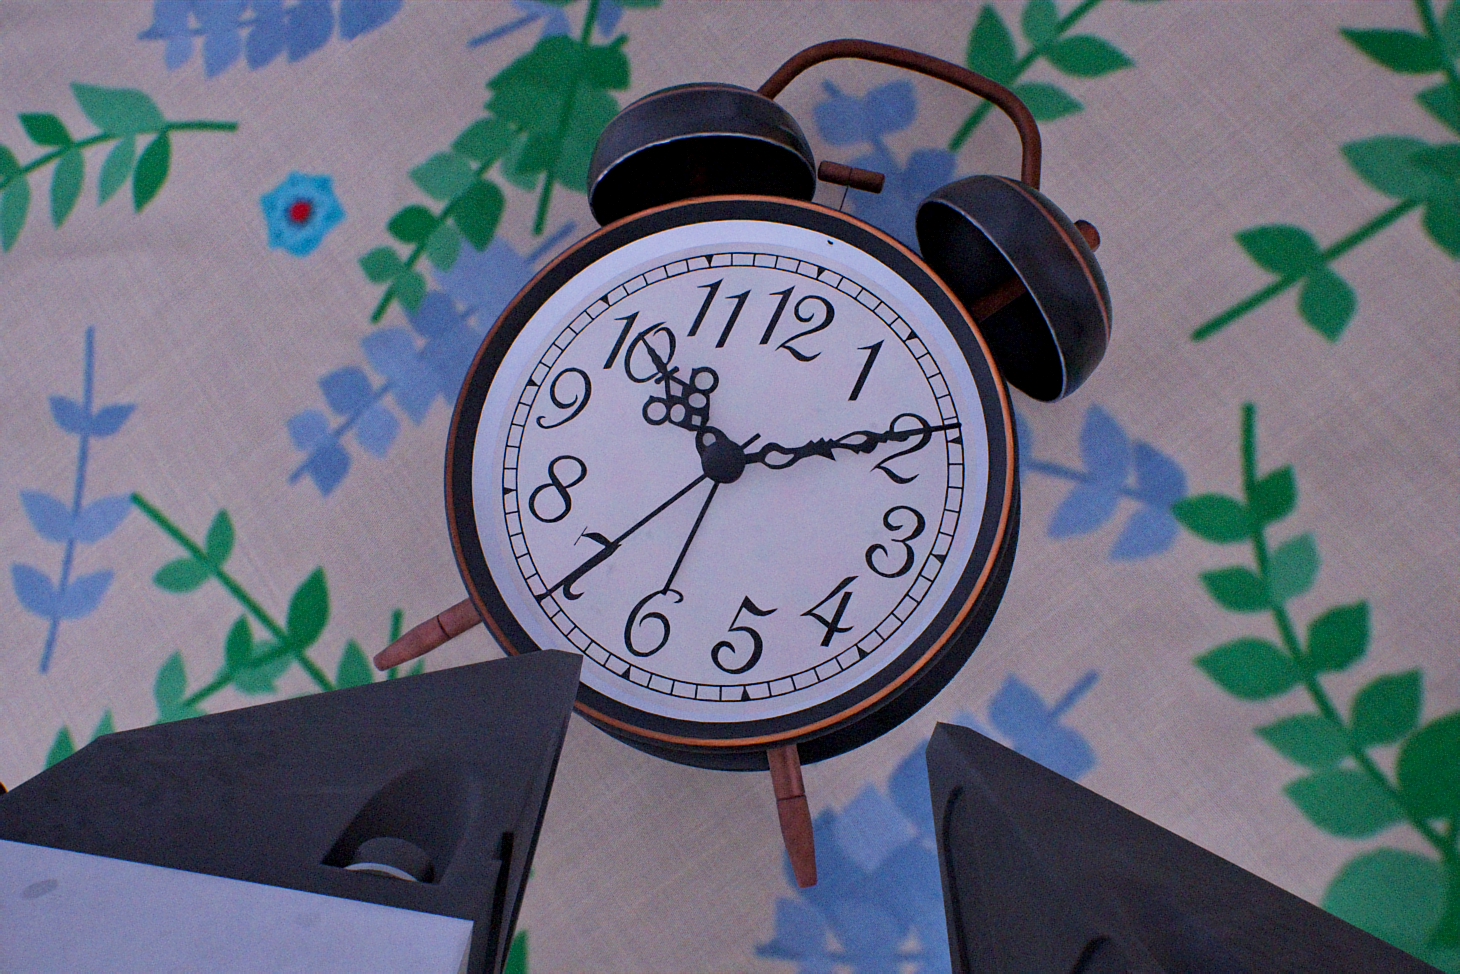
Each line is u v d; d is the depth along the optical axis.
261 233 0.287
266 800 0.070
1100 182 0.247
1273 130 0.241
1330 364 0.233
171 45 0.300
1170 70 0.247
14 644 0.284
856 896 0.236
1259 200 0.240
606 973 0.244
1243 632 0.229
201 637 0.274
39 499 0.289
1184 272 0.241
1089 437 0.240
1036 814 0.100
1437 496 0.225
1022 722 0.235
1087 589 0.236
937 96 0.257
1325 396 0.232
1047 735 0.234
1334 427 0.231
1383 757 0.221
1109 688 0.232
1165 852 0.096
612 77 0.273
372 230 0.280
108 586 0.281
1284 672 0.226
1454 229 0.232
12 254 0.301
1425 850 0.217
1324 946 0.082
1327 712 0.224
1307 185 0.238
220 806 0.068
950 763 0.118
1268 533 0.231
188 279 0.289
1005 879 0.095
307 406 0.277
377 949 0.055
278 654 0.270
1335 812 0.221
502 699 0.101
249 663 0.271
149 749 0.074
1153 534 0.235
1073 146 0.249
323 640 0.268
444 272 0.275
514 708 0.099
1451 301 0.230
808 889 0.239
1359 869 0.219
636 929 0.244
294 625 0.270
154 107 0.298
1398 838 0.218
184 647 0.275
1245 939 0.080
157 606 0.278
